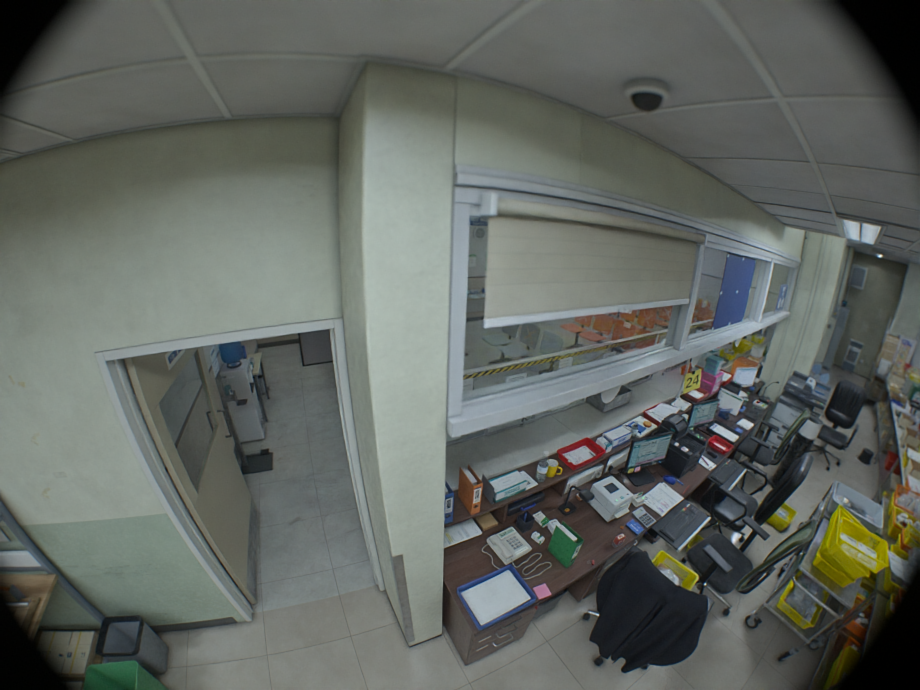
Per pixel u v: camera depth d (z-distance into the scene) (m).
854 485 2.343
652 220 1.211
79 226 0.708
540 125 0.856
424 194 0.794
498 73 0.687
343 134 0.952
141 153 0.746
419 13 0.429
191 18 0.314
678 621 0.959
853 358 5.493
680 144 1.000
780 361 3.445
